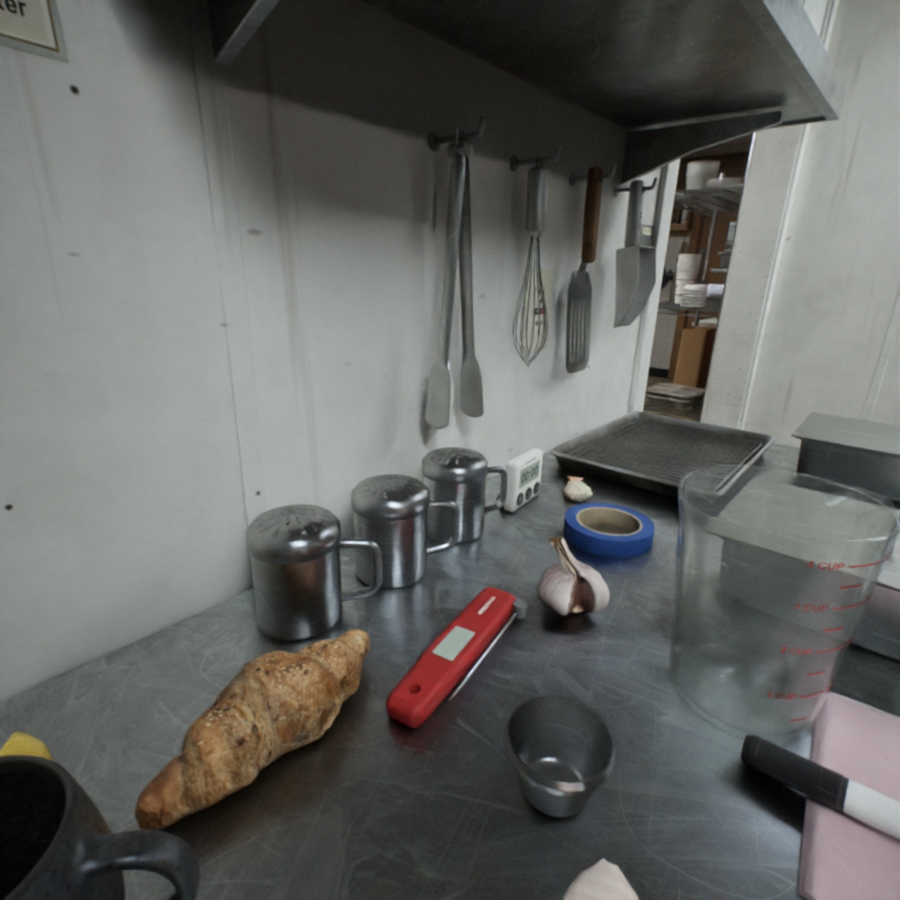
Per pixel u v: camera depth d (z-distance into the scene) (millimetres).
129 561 429
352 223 517
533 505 680
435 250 611
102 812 297
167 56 374
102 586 418
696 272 2331
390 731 348
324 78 464
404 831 289
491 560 551
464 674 389
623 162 901
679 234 5837
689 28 516
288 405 508
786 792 318
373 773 320
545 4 473
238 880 266
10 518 364
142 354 402
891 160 1667
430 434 676
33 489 370
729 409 2055
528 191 668
